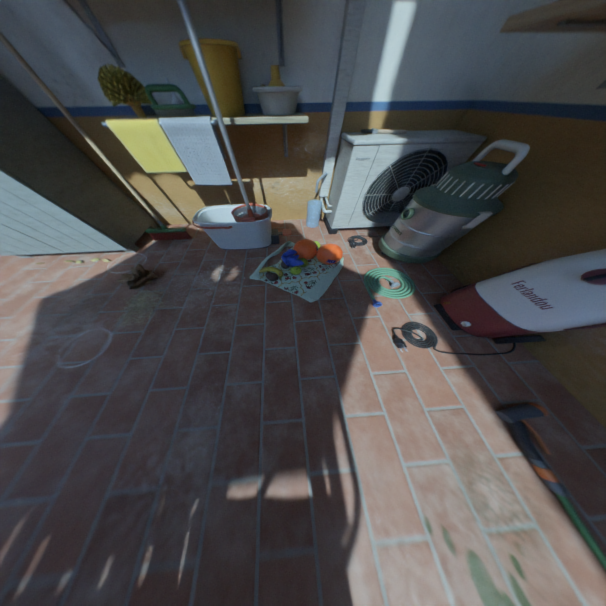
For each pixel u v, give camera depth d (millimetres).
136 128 550
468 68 608
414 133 700
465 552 339
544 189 529
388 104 683
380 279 831
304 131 748
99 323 686
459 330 652
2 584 322
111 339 641
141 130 555
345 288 795
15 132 567
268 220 830
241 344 623
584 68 443
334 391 523
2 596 314
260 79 600
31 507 382
